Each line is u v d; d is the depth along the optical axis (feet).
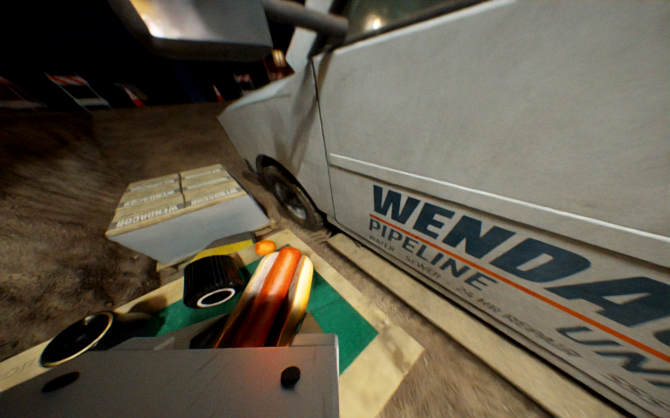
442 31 0.745
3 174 4.434
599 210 0.736
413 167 1.254
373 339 1.055
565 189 0.771
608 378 1.173
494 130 0.820
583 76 0.579
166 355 0.209
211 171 5.571
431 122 0.991
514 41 0.633
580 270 0.913
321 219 4.005
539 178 0.810
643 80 0.515
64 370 0.186
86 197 5.624
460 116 0.879
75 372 0.177
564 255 0.923
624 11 0.478
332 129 1.626
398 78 0.974
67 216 4.433
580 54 0.560
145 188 4.729
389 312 3.199
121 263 4.072
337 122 1.524
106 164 8.744
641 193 0.637
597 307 0.962
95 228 4.614
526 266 1.106
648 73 0.505
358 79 1.145
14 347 2.181
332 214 2.960
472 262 1.398
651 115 0.538
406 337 1.053
